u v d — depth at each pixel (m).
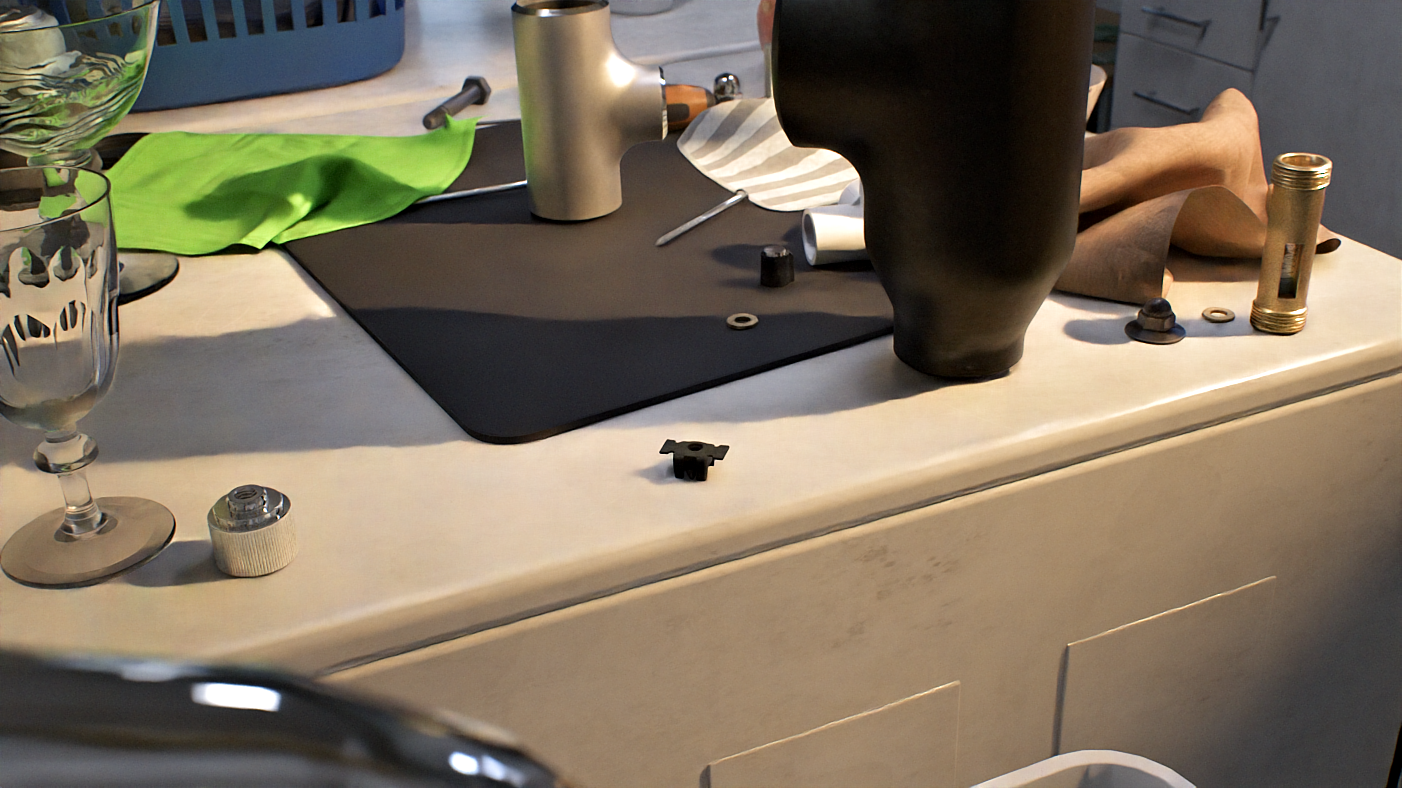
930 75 0.615
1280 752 0.824
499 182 0.967
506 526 0.596
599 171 0.882
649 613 0.597
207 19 1.134
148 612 0.551
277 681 0.135
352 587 0.561
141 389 0.720
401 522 0.602
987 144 0.621
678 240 0.862
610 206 0.897
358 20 1.187
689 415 0.676
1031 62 0.607
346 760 0.133
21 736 0.119
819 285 0.795
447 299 0.796
